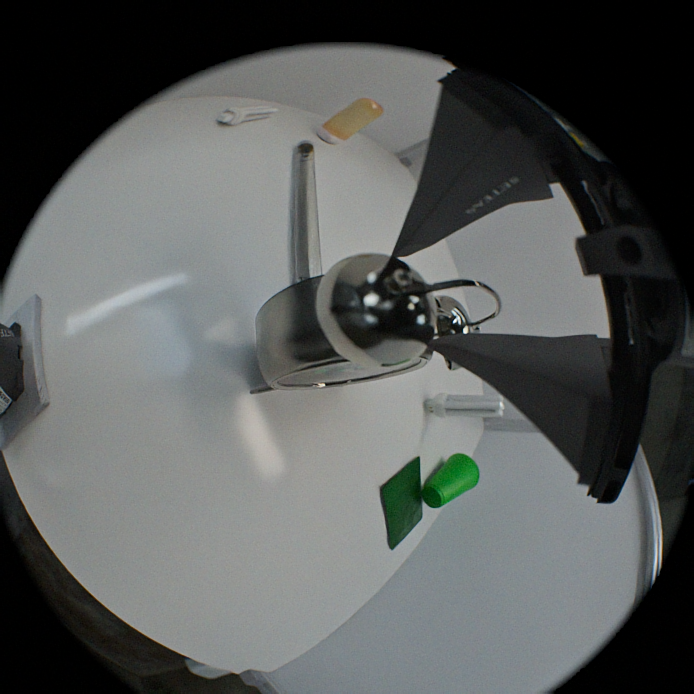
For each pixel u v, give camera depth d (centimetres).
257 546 16.6
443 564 30.1
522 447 49.0
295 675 13.1
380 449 27.6
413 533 35.2
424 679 9.4
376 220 28.0
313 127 17.7
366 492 26.1
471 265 49.0
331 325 7.3
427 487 34.1
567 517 22.8
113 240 6.8
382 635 20.0
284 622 17.1
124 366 10.0
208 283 13.9
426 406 35.6
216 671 29.6
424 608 22.8
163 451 12.1
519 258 37.4
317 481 21.3
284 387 16.0
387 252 29.4
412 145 32.2
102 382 8.7
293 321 9.8
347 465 23.9
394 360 7.7
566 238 23.0
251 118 9.4
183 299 12.7
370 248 26.7
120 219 6.4
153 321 11.3
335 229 22.4
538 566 18.8
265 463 17.7
